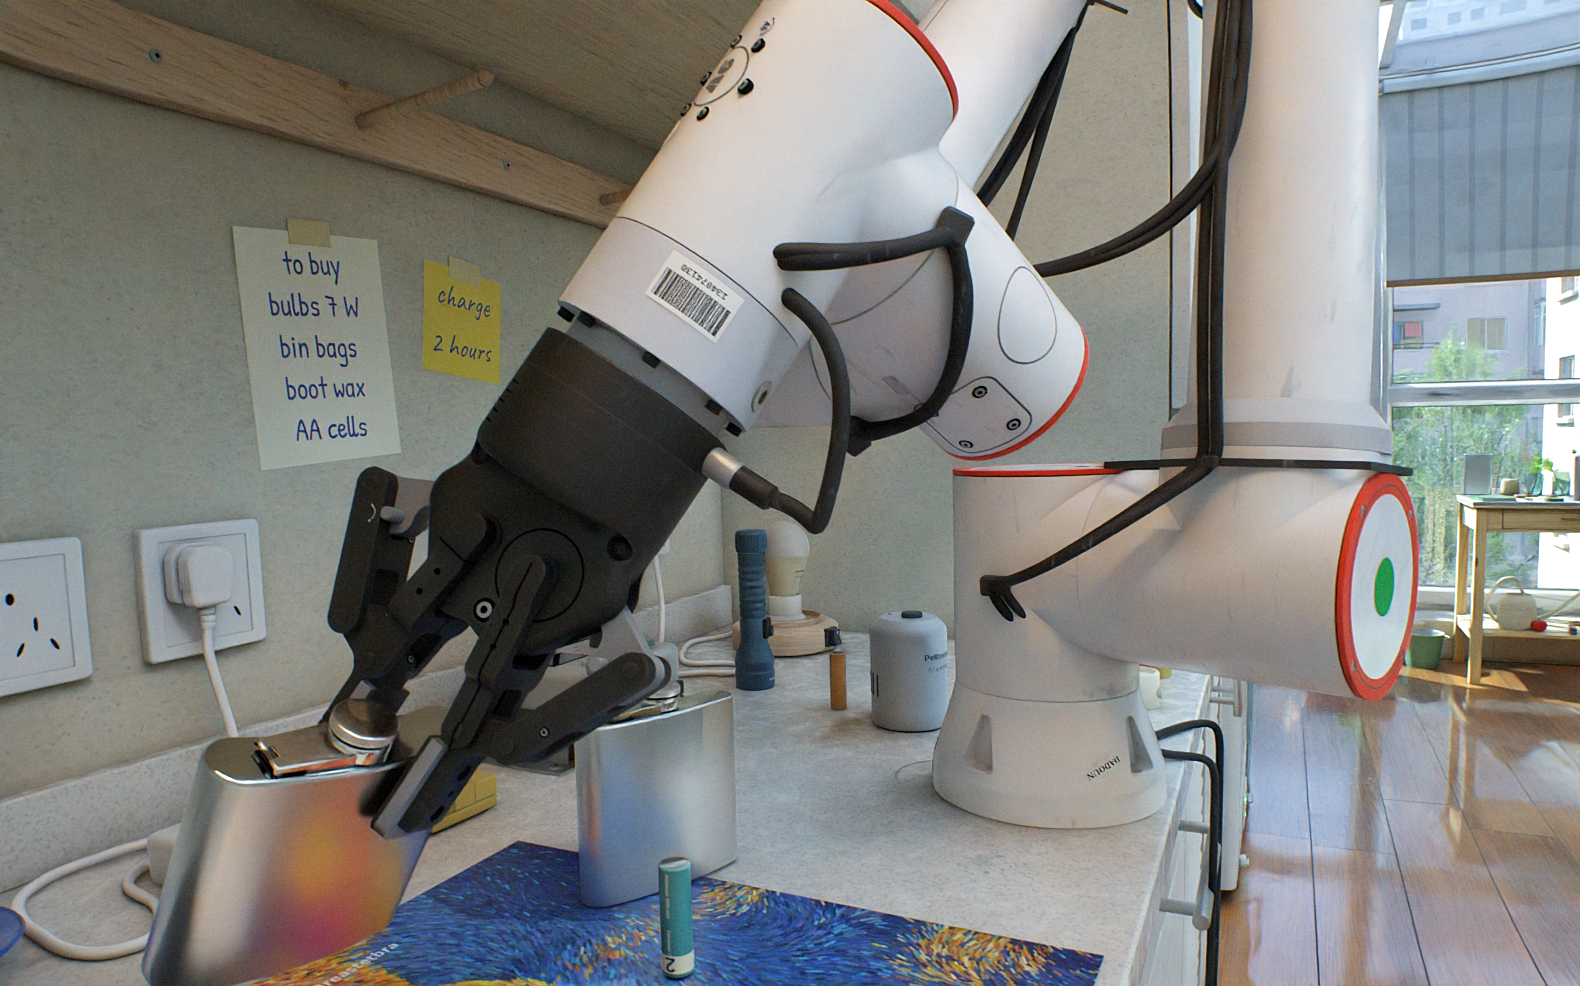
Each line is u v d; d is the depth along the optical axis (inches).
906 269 13.83
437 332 32.66
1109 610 22.00
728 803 21.69
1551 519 153.01
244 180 26.34
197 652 25.07
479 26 30.29
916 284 14.00
